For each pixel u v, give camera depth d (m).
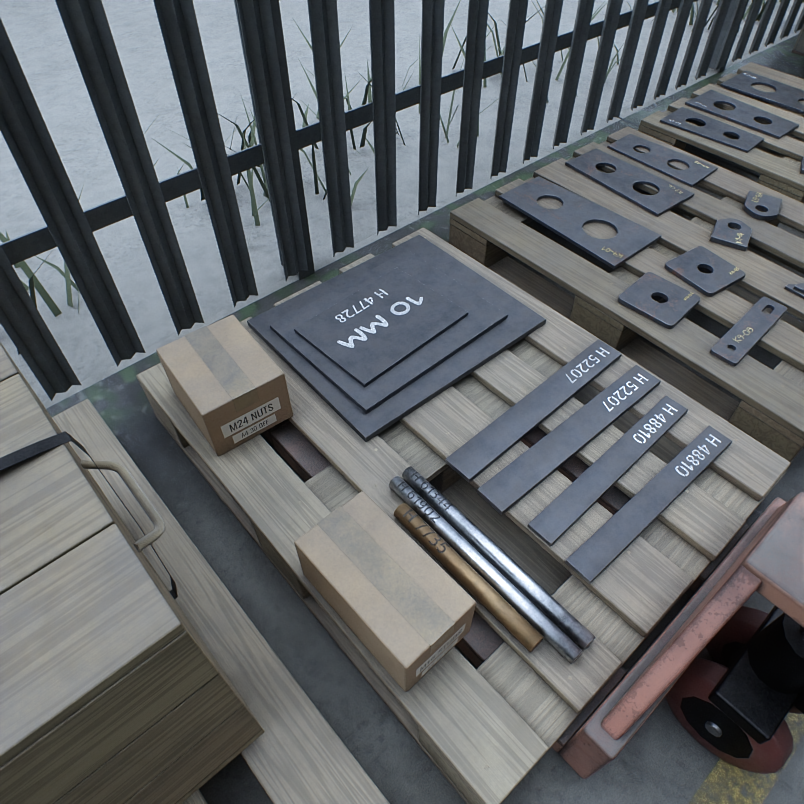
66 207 1.089
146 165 1.142
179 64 1.077
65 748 0.469
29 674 0.455
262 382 1.060
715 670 0.826
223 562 1.109
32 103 0.952
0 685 0.450
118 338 1.318
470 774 0.774
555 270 1.460
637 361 1.420
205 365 1.087
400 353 1.223
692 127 1.946
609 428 1.145
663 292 1.389
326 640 1.017
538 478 1.058
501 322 1.316
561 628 0.898
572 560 0.959
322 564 0.848
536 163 2.062
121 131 1.070
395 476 1.075
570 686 0.845
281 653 1.003
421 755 0.904
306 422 1.155
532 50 1.739
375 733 0.924
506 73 1.657
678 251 1.533
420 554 0.858
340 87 1.323
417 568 0.844
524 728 0.810
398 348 1.233
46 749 0.452
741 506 1.054
